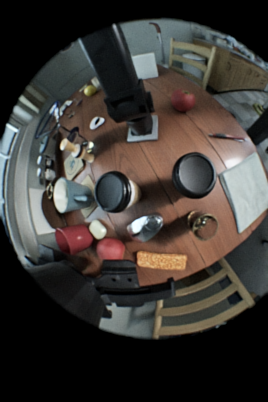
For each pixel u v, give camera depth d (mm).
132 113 151
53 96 470
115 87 104
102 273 51
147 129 240
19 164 165
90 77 615
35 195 182
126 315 196
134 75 96
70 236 172
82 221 260
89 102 355
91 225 232
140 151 266
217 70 660
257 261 619
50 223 196
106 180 152
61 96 568
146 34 283
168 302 476
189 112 267
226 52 280
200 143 248
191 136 254
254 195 200
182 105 228
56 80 328
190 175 135
